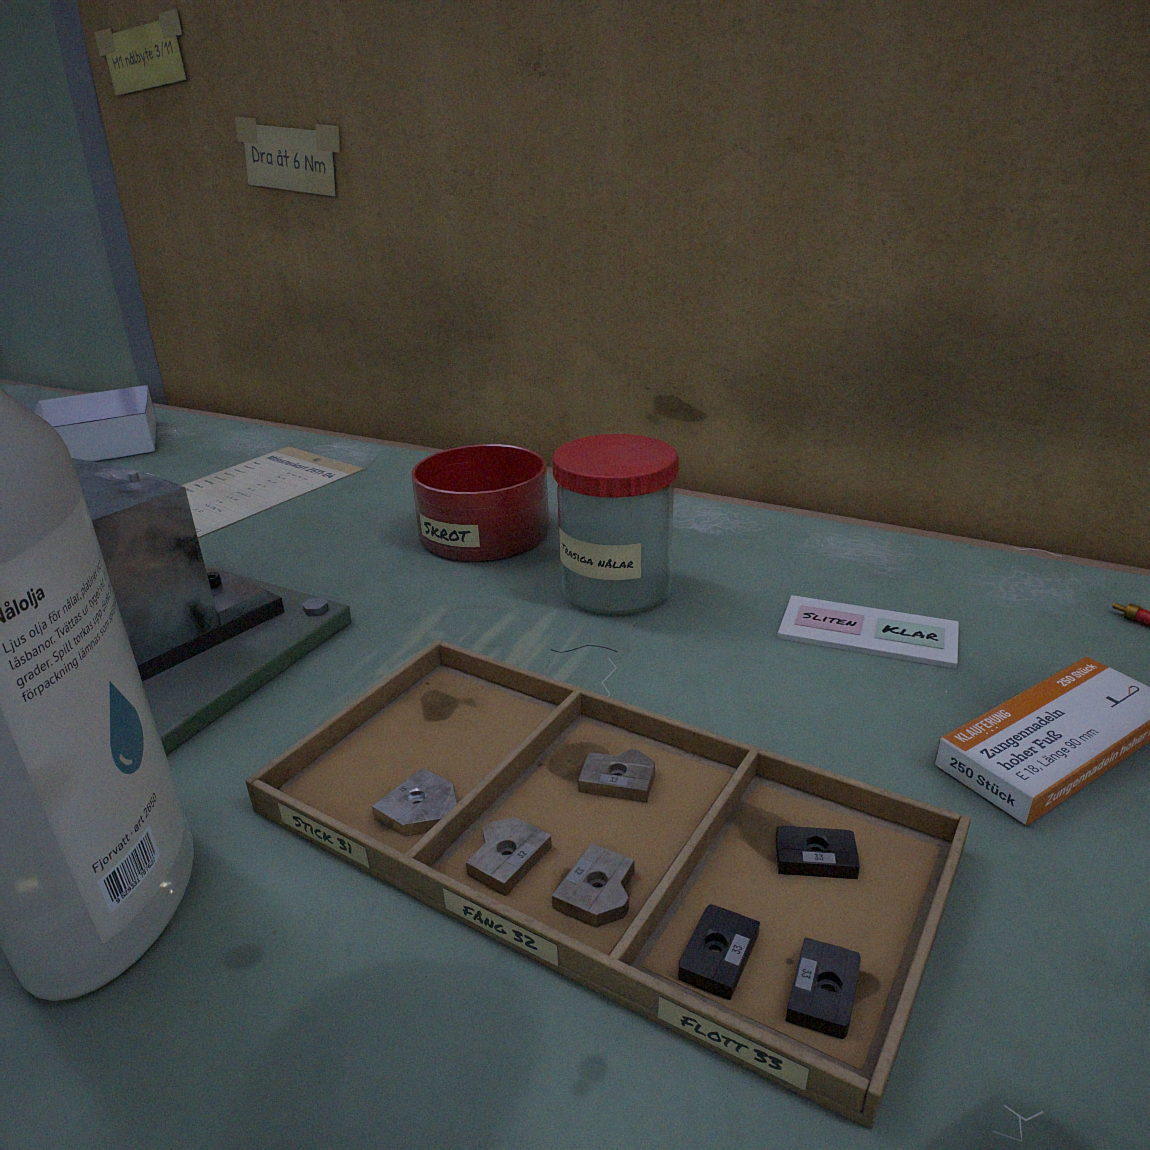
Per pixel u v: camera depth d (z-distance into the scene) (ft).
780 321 1.980
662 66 1.858
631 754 1.279
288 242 2.550
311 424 2.828
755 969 0.976
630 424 2.278
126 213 2.816
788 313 1.964
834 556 1.892
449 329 2.416
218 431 2.790
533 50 1.972
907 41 1.629
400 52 2.126
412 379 2.552
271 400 2.868
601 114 1.965
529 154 2.087
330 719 1.342
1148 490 1.766
